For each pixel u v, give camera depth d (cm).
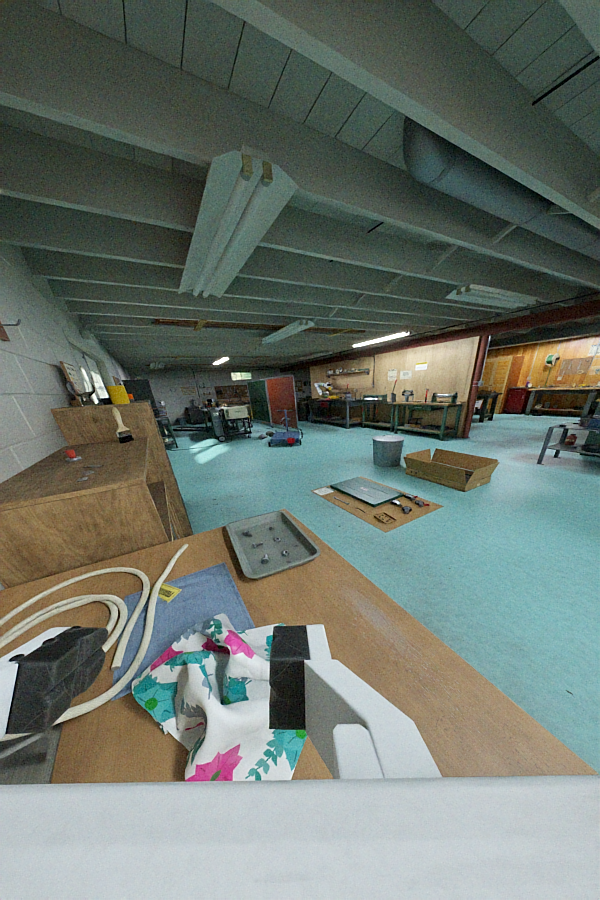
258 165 84.7
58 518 57.6
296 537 63.6
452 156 95.1
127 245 138.4
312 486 276.1
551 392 600.0
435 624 112.8
